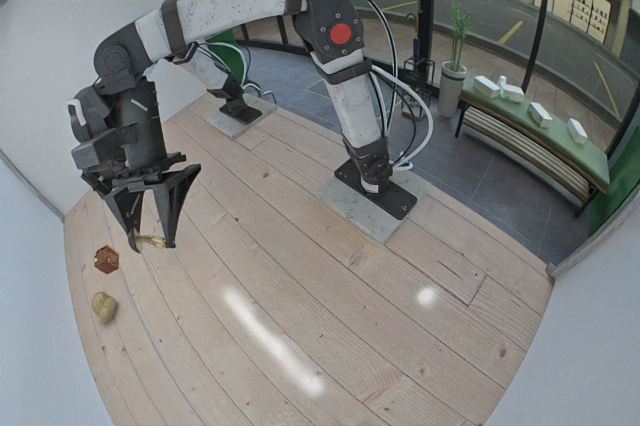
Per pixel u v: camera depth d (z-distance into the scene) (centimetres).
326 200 58.6
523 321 36.9
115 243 64.6
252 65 315.1
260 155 73.5
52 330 38.0
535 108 118.5
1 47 22.7
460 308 42.0
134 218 30.3
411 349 39.9
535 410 18.7
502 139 156.4
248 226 60.2
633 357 6.7
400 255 50.4
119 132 22.1
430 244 50.5
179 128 92.6
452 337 39.3
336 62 29.0
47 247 56.8
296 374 40.6
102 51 16.9
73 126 21.3
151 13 17.1
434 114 200.8
